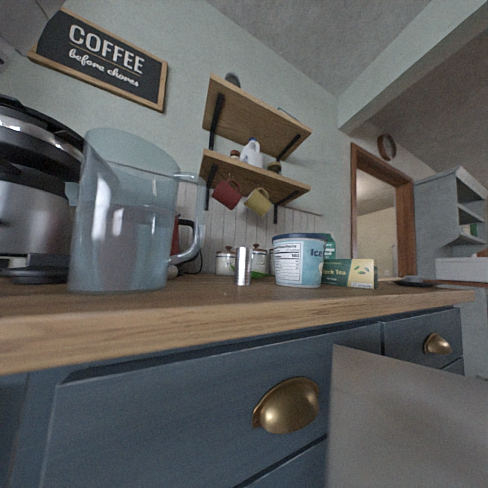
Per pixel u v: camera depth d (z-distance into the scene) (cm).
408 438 9.0
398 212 177.1
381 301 27.1
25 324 9.9
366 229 365.7
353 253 119.5
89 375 13.2
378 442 8.7
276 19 86.8
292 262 33.8
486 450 8.6
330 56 100.7
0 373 9.4
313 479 21.7
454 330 47.0
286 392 19.6
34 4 15.6
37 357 10.1
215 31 83.3
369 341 29.0
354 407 10.9
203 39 80.1
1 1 14.2
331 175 116.5
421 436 9.2
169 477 14.7
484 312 127.7
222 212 77.9
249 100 62.8
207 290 23.8
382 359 17.2
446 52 78.2
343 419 10.0
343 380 13.6
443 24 74.0
